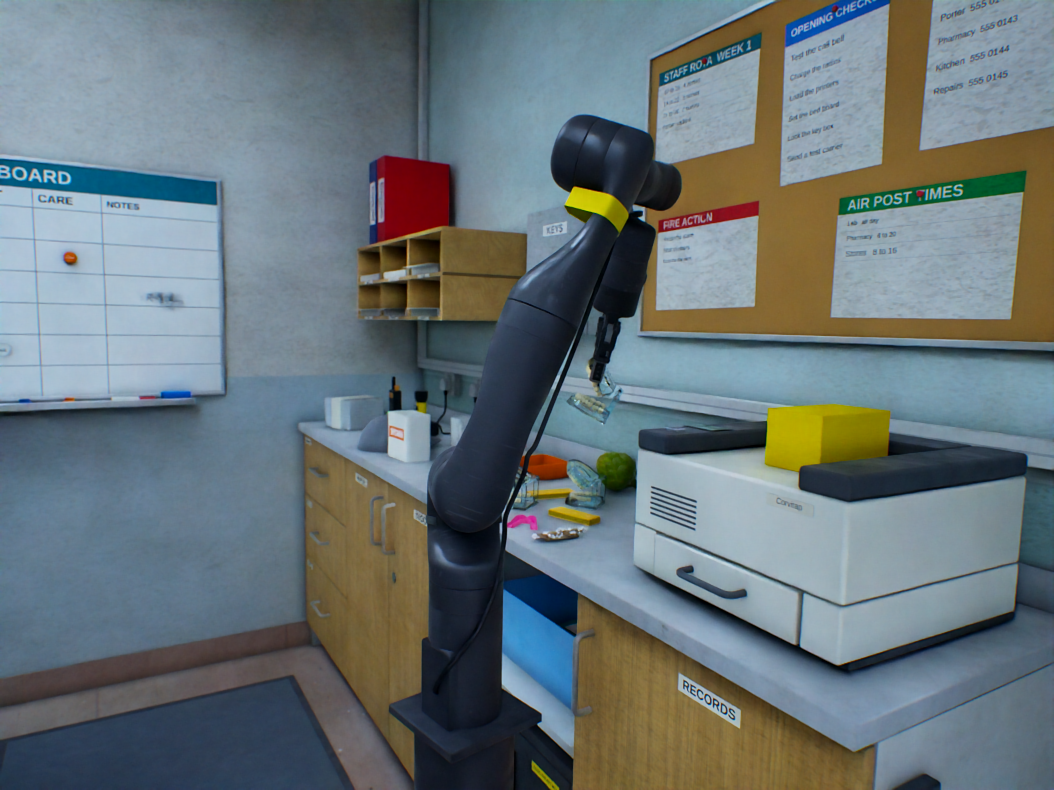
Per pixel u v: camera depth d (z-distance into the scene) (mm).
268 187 2630
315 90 2680
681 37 1627
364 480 2135
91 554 2457
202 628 2663
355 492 2219
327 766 2082
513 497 850
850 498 792
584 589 1125
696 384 1624
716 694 915
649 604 1024
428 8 2829
